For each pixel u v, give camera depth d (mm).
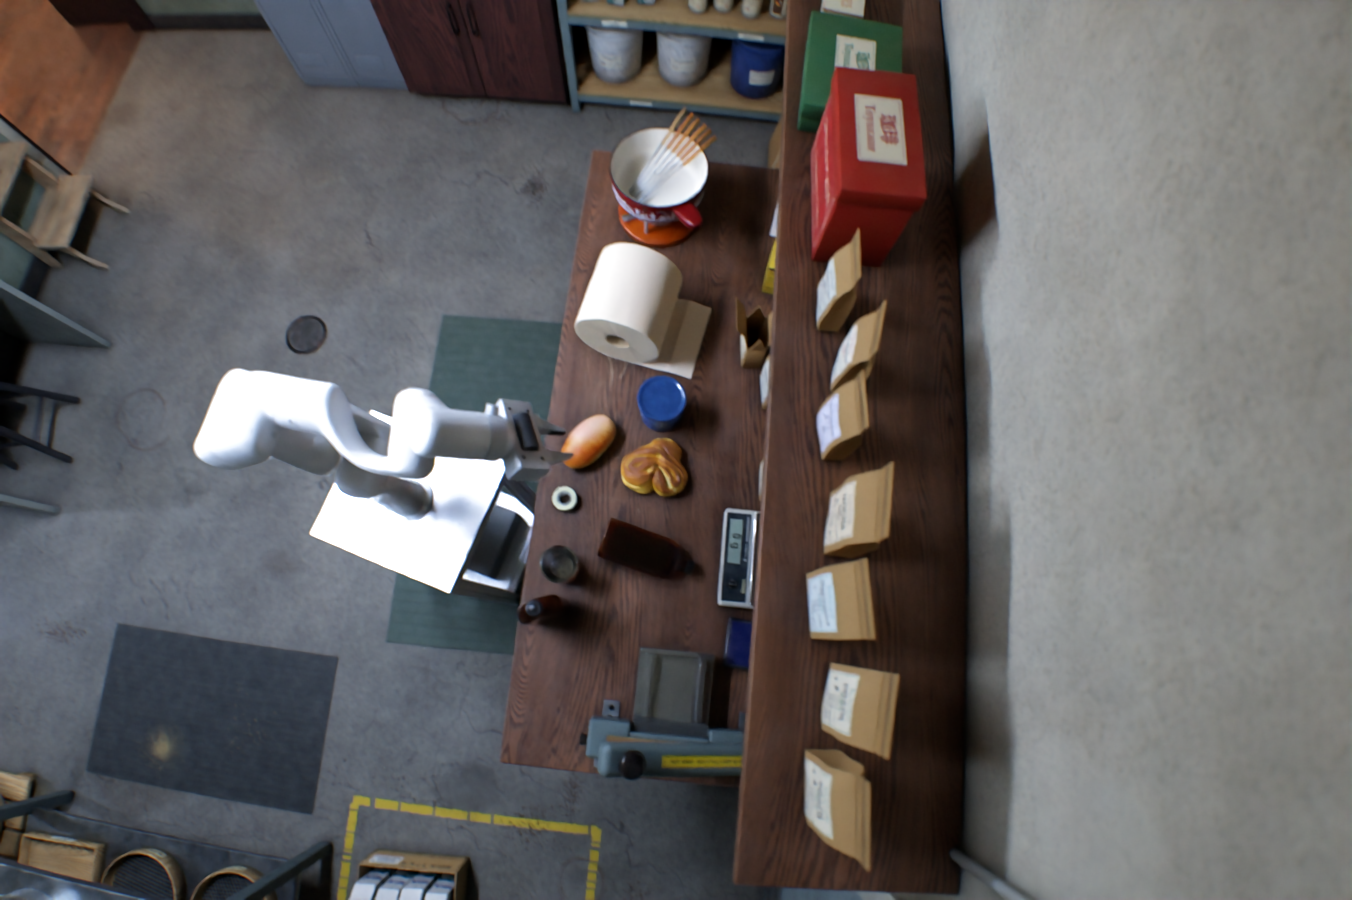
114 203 2582
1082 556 645
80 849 1839
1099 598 610
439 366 2487
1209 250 502
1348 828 334
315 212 2651
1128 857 516
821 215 948
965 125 1032
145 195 2654
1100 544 618
